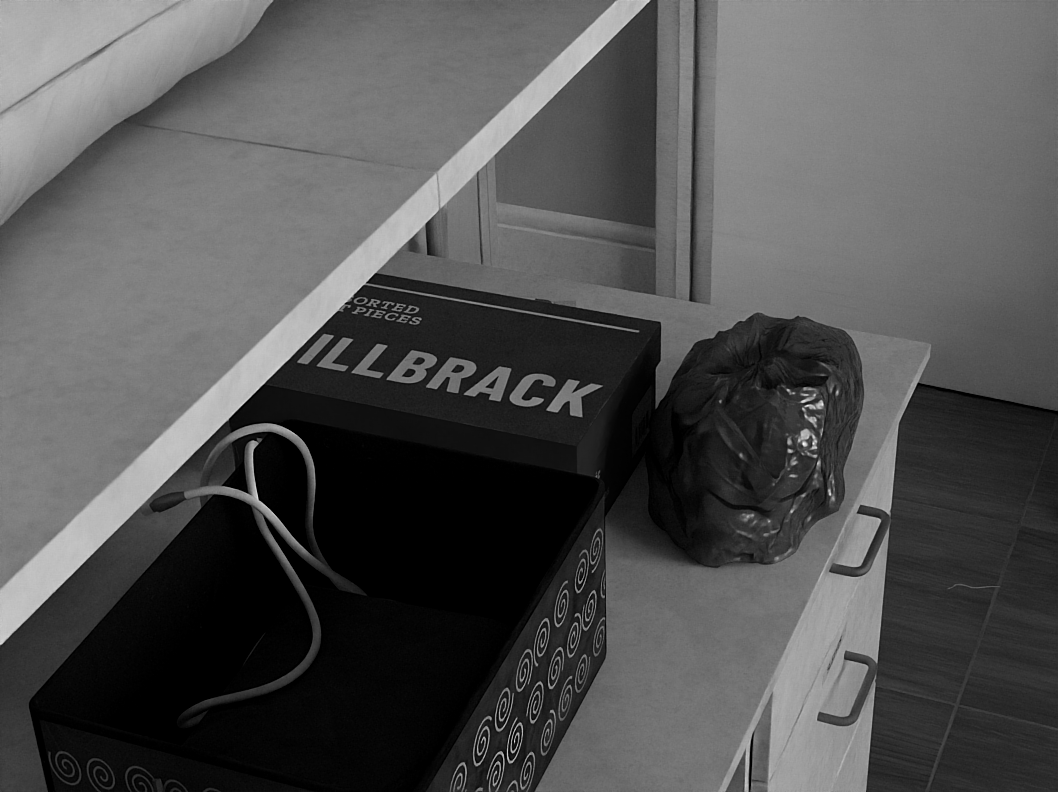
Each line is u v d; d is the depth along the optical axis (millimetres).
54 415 568
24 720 1435
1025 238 2990
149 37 687
